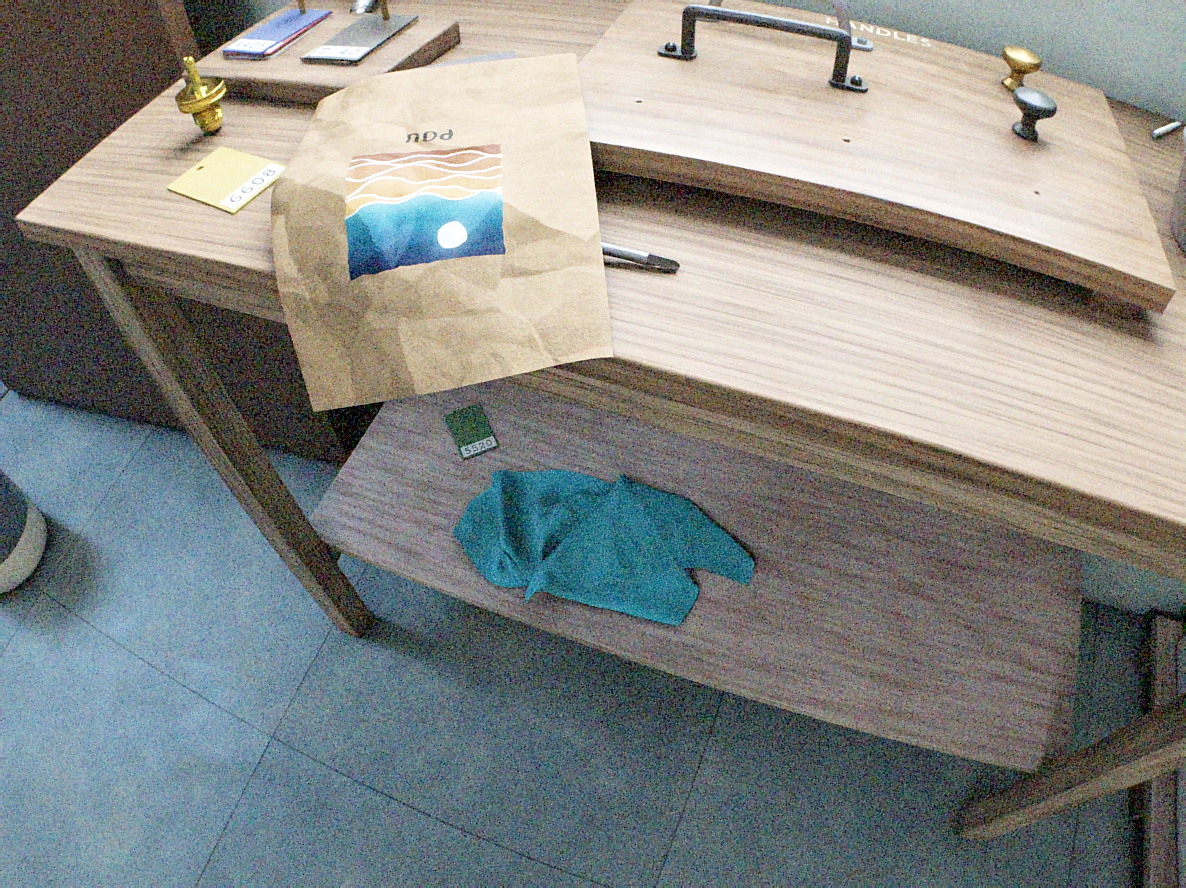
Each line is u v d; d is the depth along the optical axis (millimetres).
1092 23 462
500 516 871
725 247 367
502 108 402
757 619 819
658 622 821
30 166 779
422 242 349
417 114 404
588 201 363
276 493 766
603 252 357
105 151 473
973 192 350
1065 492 282
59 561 1116
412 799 907
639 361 323
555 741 955
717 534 867
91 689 981
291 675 1009
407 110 408
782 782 910
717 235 373
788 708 765
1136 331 332
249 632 1048
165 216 409
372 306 354
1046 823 837
